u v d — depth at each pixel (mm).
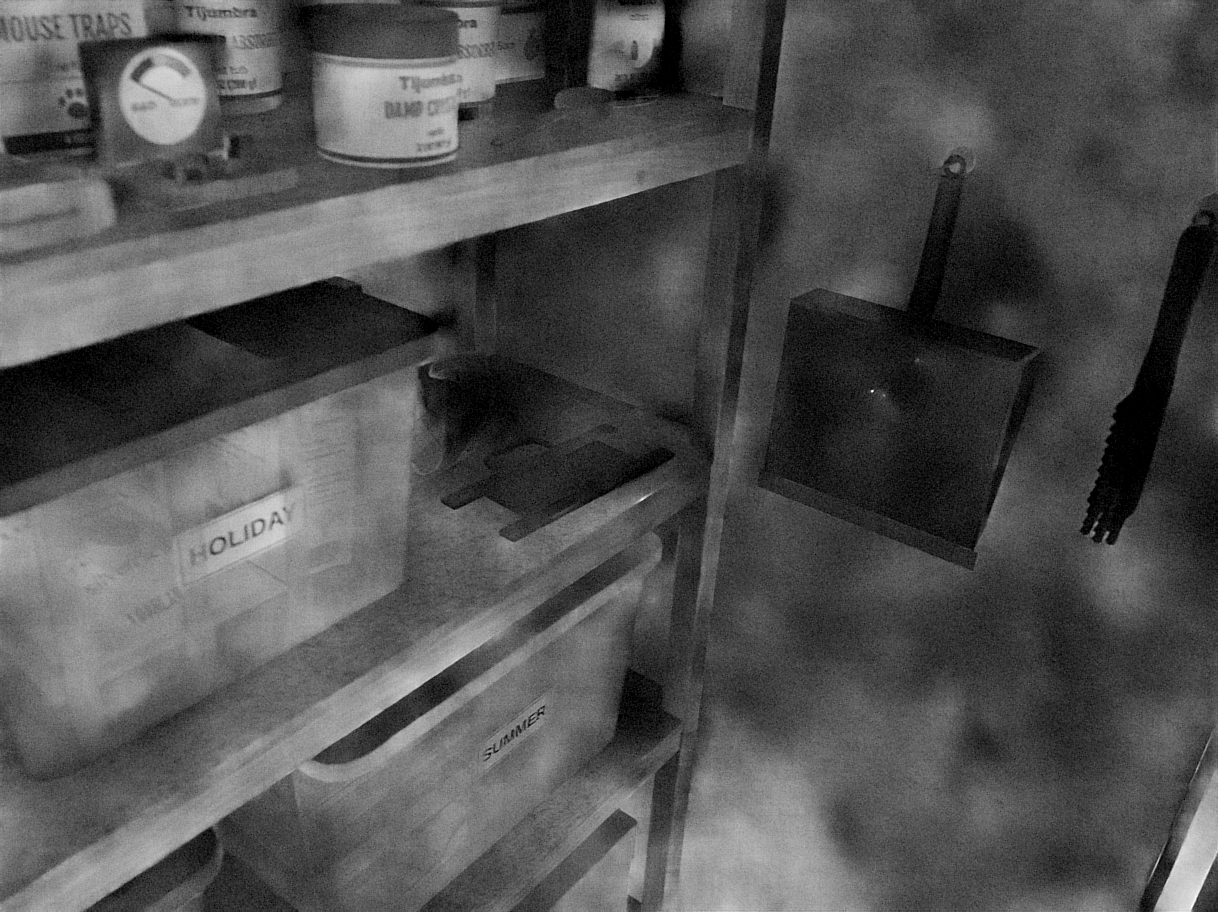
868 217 1024
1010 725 1121
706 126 949
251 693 793
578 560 1023
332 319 828
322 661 830
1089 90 868
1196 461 915
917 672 1171
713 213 1074
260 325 809
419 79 704
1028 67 890
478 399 1210
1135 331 910
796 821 1367
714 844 1482
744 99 1009
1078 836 1116
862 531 1152
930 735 1189
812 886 1390
